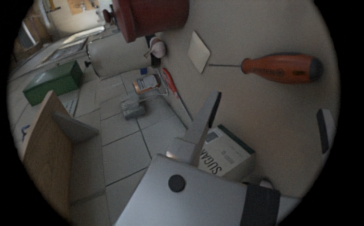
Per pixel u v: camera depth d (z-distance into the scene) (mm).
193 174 52
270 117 167
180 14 236
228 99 233
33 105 884
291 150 151
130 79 939
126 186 374
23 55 3155
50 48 3633
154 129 537
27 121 743
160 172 55
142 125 565
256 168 225
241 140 237
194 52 263
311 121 120
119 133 548
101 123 615
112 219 306
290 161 156
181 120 549
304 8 93
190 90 363
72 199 362
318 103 109
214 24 198
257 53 153
